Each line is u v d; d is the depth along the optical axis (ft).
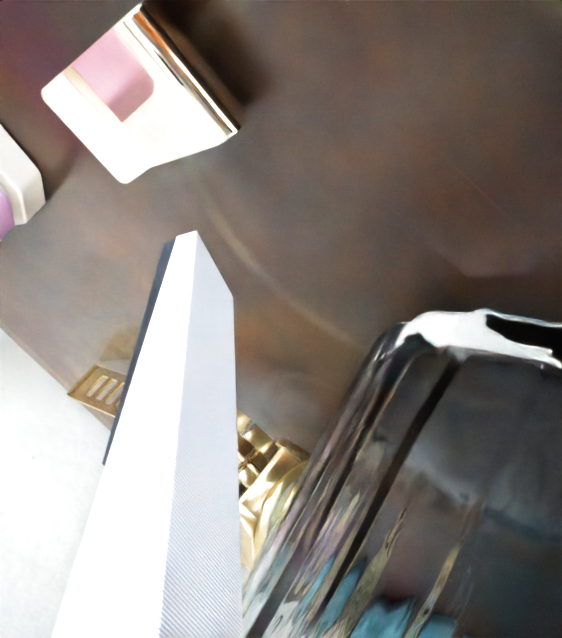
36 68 0.523
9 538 1.106
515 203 0.399
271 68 0.414
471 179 0.401
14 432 1.118
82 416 1.190
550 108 0.346
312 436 0.750
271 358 0.670
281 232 0.522
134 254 0.654
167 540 0.184
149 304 0.271
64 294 0.799
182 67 0.409
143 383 0.234
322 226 0.495
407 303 0.510
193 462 0.216
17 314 0.919
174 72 0.410
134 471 0.206
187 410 0.224
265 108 0.440
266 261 0.559
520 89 0.347
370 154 0.425
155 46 0.403
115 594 0.178
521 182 0.386
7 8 0.490
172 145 0.472
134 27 0.399
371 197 0.451
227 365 0.277
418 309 0.509
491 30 0.333
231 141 0.477
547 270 0.423
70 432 1.176
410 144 0.405
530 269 0.429
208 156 0.500
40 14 0.478
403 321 0.528
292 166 0.466
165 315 0.257
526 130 0.362
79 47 0.483
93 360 0.906
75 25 0.469
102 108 0.499
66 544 1.163
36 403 1.142
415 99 0.381
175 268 0.278
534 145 0.366
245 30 0.403
